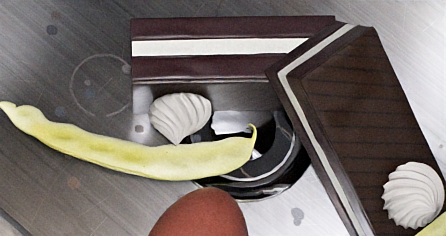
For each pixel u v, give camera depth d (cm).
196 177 61.4
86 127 63.4
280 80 55.9
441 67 64.8
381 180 56.4
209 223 55.8
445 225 61.1
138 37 59.4
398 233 57.6
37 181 62.3
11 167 62.5
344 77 54.2
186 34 59.5
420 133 56.7
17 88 64.1
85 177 62.4
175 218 56.4
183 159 61.5
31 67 64.6
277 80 56.1
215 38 59.5
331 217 61.8
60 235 61.3
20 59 64.7
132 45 59.4
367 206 56.4
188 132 60.4
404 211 55.3
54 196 62.0
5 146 63.0
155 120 60.1
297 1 66.1
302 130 57.4
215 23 59.8
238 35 59.6
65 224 61.5
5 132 63.2
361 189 56.1
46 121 62.4
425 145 57.0
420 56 65.0
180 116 59.3
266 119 63.3
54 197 62.0
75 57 64.8
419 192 55.1
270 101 62.0
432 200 55.0
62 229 61.4
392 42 65.3
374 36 54.4
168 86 59.0
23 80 64.3
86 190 62.1
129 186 62.2
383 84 55.2
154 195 62.1
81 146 61.5
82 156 61.4
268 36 59.6
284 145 63.1
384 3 66.2
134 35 59.5
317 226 61.6
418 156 57.0
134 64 59.0
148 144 63.1
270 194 62.0
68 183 62.2
